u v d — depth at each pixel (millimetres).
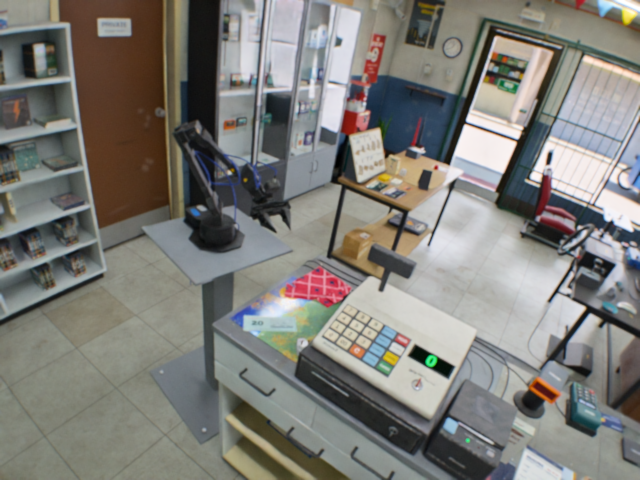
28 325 2064
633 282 2256
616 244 2737
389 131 5389
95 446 1603
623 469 1937
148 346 2124
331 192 4360
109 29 2009
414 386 855
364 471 989
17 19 1513
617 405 2069
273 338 1089
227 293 1606
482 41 4208
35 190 2039
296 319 1171
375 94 4985
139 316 2296
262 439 1384
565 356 2601
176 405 1845
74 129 1894
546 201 3920
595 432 960
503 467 1375
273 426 1431
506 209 4877
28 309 2134
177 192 3027
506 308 3056
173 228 1465
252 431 1403
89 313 2236
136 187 2739
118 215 2720
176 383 1948
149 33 2230
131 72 2270
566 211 4521
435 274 3291
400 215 3662
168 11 2251
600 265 2197
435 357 895
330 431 994
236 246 1422
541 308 3150
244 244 1459
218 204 1393
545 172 4024
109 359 1999
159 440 1693
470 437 792
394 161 2764
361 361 896
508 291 3276
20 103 1666
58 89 1826
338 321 964
